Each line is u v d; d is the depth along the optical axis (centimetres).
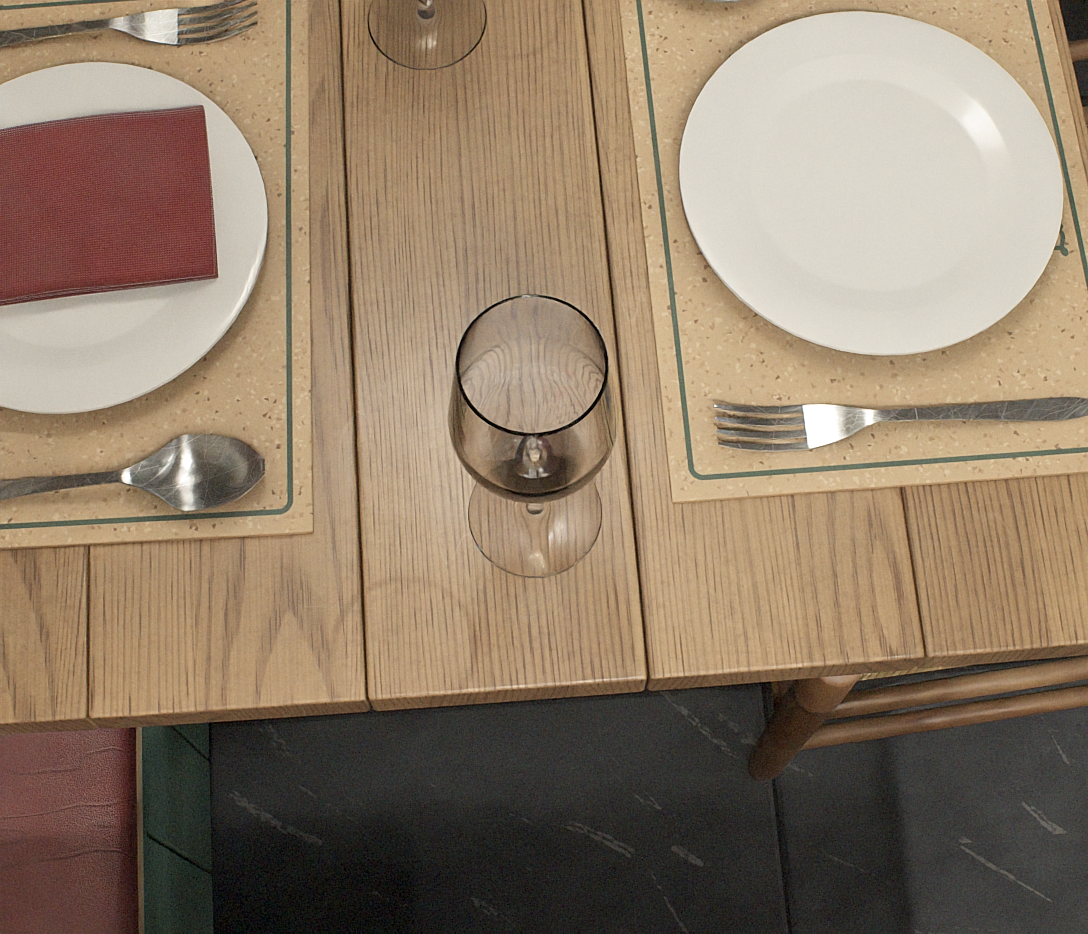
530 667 87.4
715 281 94.1
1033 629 88.1
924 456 90.7
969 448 90.9
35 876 111.4
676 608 88.4
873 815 159.1
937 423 91.3
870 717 162.1
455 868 157.5
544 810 159.3
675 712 162.3
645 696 162.8
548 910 156.2
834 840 158.3
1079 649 88.9
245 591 88.8
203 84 98.2
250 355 92.6
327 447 91.4
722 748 161.1
